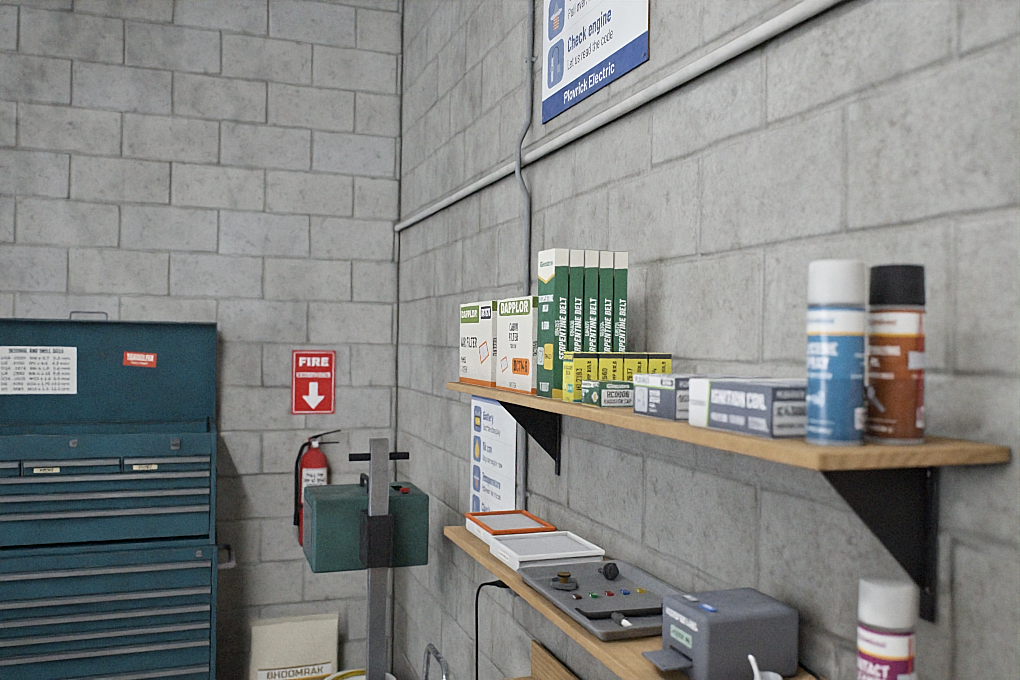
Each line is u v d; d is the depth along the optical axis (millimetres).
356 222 4178
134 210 3844
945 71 1137
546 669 2321
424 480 3706
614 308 1769
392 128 4239
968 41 1104
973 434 1086
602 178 2106
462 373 2315
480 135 3042
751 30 1496
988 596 1062
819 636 1347
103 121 3801
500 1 2861
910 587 1059
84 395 3739
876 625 1059
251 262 4014
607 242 2080
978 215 1088
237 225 3992
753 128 1533
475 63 3114
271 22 4043
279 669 3874
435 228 3600
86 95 3779
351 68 4171
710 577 1640
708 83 1672
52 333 3664
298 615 4087
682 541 1731
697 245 1704
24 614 3212
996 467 1054
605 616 1570
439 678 3427
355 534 2960
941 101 1142
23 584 3211
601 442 2094
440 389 3484
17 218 3689
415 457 3867
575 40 2258
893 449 983
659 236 1839
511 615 2665
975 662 1078
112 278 3814
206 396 3909
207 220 3947
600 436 2095
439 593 3447
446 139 3464
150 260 3866
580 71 2224
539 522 2249
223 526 3972
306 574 4100
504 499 2725
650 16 1892
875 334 1050
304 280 4096
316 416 4115
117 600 3319
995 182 1062
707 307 1660
